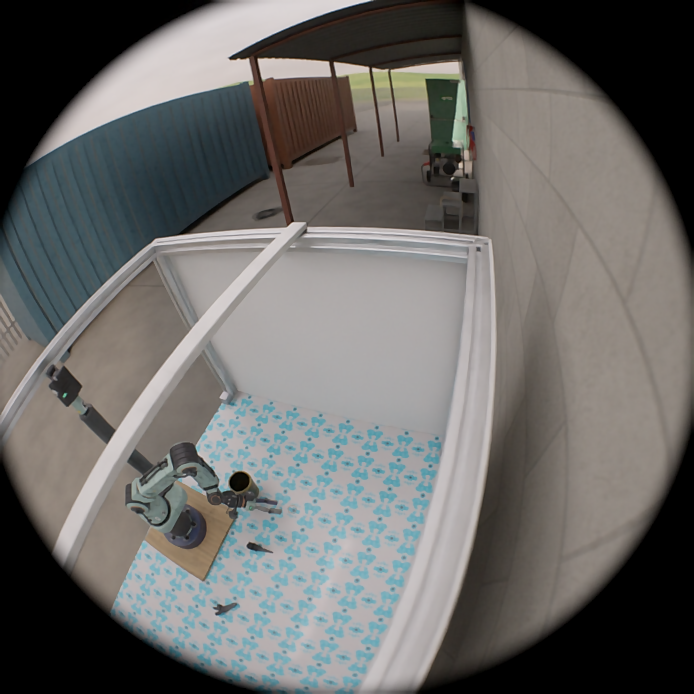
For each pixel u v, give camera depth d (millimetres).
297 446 1146
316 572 798
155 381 396
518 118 679
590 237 315
